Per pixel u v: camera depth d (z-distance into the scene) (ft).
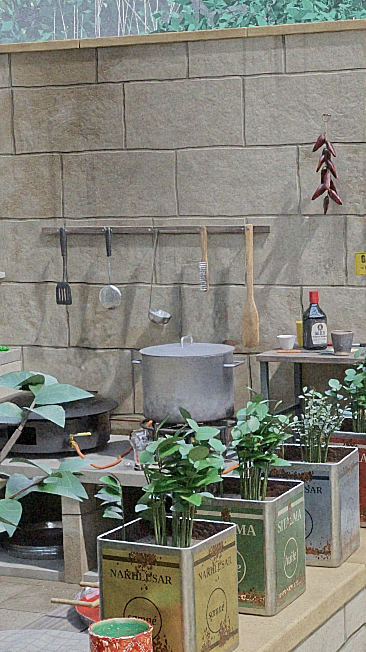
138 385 20.912
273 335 19.952
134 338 20.850
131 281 20.763
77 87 20.761
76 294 21.161
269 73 19.536
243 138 19.799
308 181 19.483
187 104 20.084
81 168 20.886
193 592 6.650
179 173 20.255
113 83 20.517
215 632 6.842
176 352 18.911
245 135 19.782
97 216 20.869
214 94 19.900
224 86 19.826
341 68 19.113
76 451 19.714
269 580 7.485
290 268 19.734
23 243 21.432
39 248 21.329
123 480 18.628
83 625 9.693
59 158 21.016
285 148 19.564
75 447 19.010
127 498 20.228
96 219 20.882
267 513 7.445
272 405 20.079
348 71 19.079
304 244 19.611
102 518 19.594
